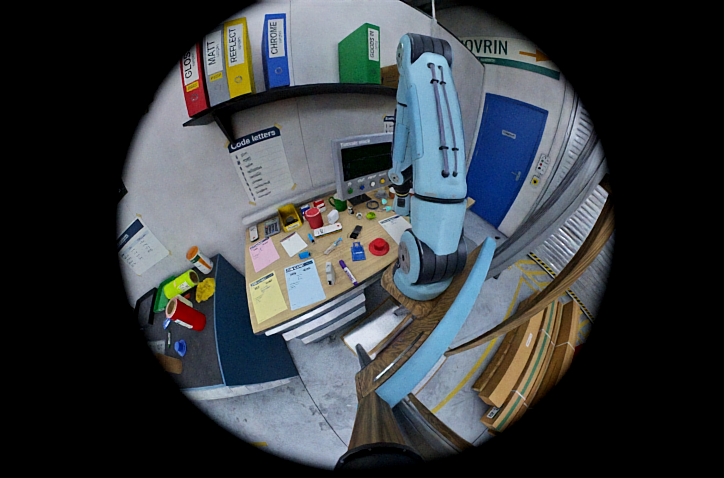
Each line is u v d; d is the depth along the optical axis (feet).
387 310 3.663
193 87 0.439
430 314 0.909
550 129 2.307
